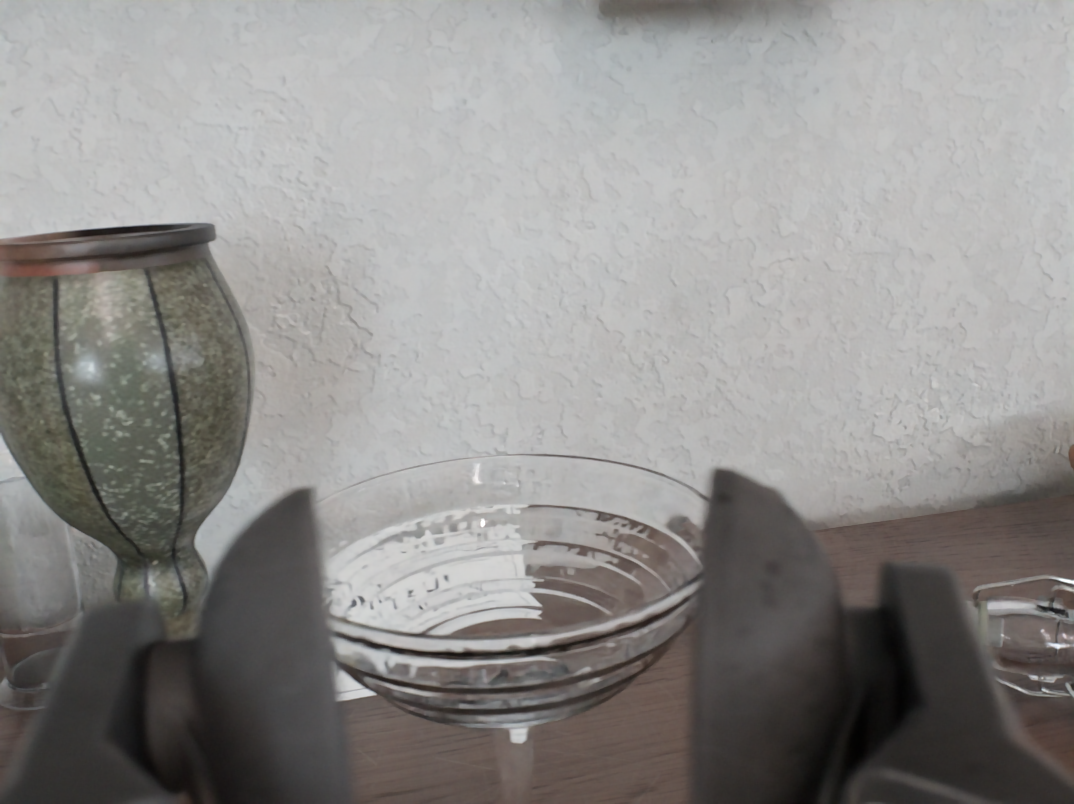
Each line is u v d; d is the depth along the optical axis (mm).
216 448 342
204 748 79
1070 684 401
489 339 557
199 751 81
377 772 380
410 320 545
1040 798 55
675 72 539
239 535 86
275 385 538
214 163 502
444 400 561
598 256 558
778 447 614
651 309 573
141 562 359
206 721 78
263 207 512
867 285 598
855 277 595
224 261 515
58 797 58
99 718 67
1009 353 633
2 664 476
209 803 69
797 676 74
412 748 395
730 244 572
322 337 537
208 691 77
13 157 481
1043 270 622
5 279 314
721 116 551
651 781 367
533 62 522
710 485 85
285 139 506
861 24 554
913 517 608
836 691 78
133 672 77
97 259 309
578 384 575
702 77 543
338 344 540
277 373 537
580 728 403
